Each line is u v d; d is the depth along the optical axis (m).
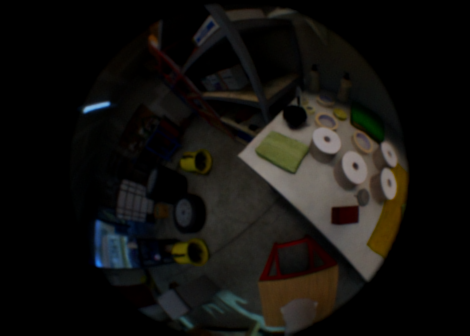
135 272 1.132
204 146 2.038
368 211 0.127
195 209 1.271
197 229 1.269
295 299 0.167
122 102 1.225
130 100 1.396
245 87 0.534
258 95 0.359
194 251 0.988
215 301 0.719
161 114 2.416
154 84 1.630
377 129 0.125
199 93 0.844
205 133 2.231
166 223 1.767
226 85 0.607
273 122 0.413
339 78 0.208
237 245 1.058
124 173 2.364
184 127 3.044
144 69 0.921
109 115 1.075
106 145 1.404
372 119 0.141
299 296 0.169
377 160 0.129
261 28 0.131
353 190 0.184
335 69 0.183
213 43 0.178
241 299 0.661
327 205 0.218
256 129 0.875
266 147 0.354
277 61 0.405
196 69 1.067
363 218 0.132
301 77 0.389
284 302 0.178
